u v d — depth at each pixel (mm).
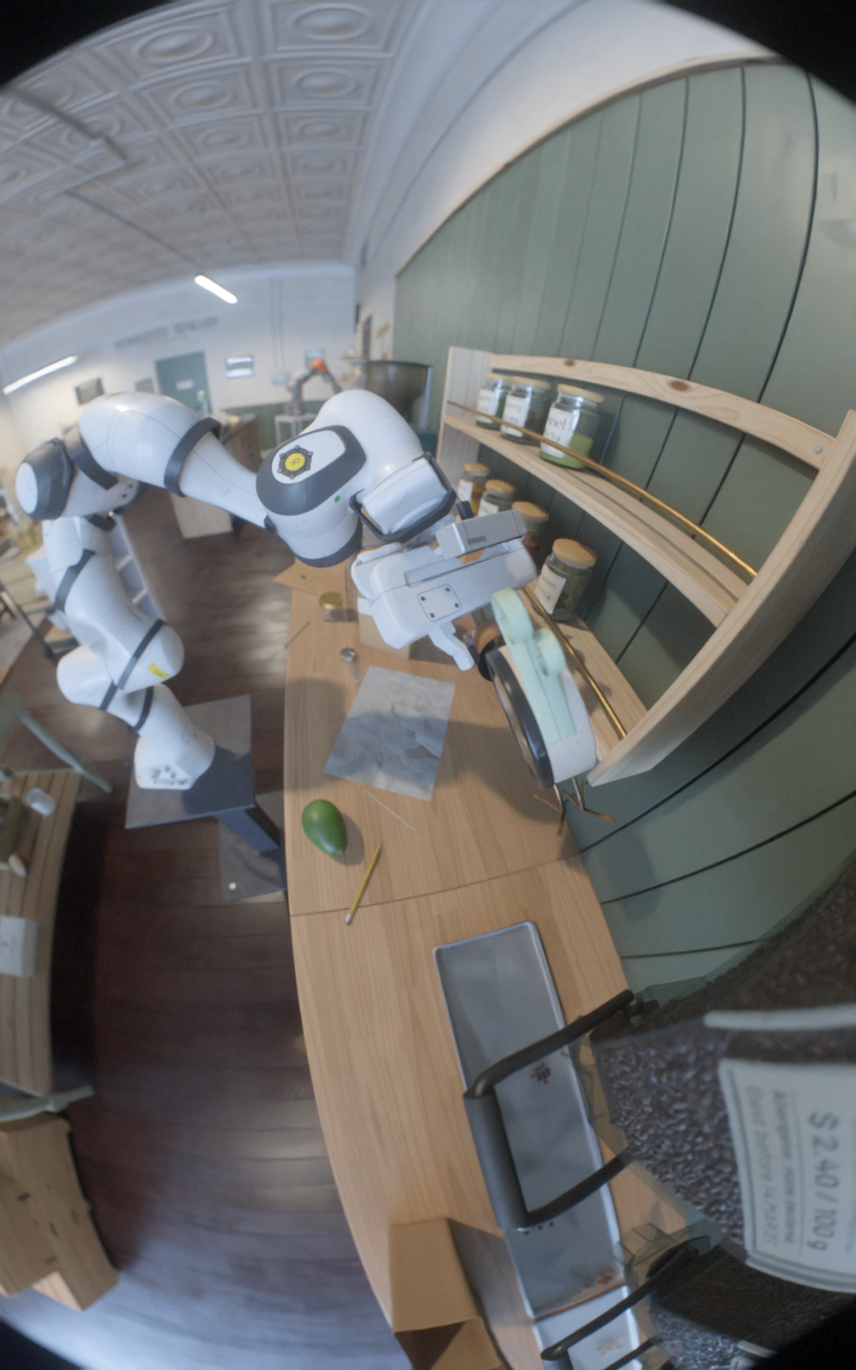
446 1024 387
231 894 1189
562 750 218
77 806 1293
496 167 232
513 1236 149
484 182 290
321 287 3106
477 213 386
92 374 2934
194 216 1007
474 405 651
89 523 369
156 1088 653
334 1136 266
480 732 720
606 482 383
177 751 671
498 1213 65
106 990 840
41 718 1563
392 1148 261
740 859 262
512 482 630
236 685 1877
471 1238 153
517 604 171
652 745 318
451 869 540
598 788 507
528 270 358
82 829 1231
